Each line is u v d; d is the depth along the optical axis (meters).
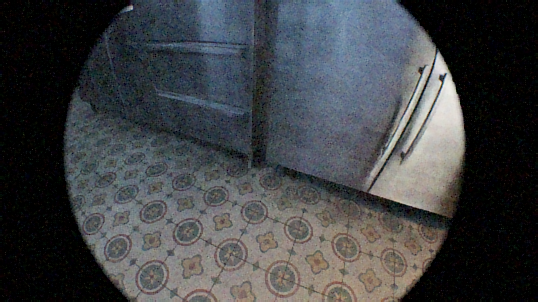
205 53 0.625
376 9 0.371
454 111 0.405
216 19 0.540
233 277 0.552
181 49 0.624
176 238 0.642
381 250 0.637
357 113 0.536
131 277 0.505
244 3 0.482
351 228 0.717
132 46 0.741
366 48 0.431
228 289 0.521
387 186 0.628
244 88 0.645
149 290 0.485
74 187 0.764
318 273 0.573
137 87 0.886
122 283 0.479
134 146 1.078
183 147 1.100
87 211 0.674
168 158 1.008
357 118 0.544
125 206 0.728
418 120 0.469
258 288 0.530
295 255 0.623
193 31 0.593
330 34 0.448
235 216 0.739
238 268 0.576
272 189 0.869
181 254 0.596
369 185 0.659
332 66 0.492
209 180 0.893
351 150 0.612
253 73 0.606
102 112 1.454
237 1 0.485
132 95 0.943
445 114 0.424
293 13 0.452
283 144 0.715
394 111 0.486
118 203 0.735
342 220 0.748
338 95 0.530
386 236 0.686
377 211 0.789
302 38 0.481
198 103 0.746
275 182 0.908
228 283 0.536
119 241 0.599
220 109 0.712
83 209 0.676
